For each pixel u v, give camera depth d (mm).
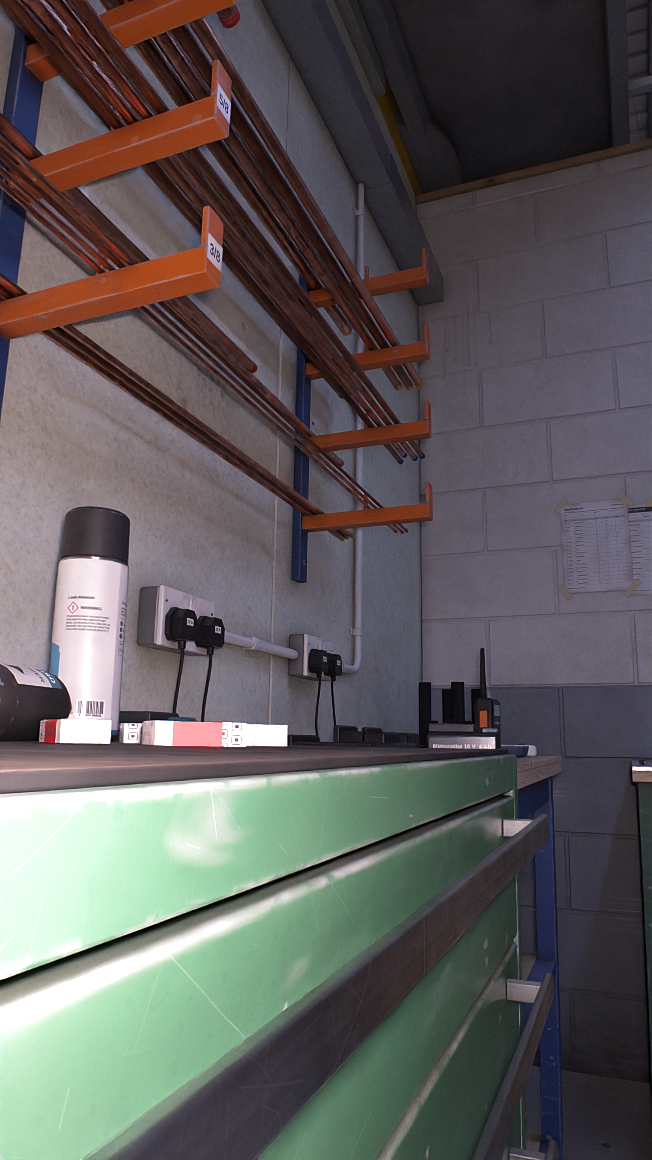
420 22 2443
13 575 868
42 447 925
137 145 794
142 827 148
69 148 831
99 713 678
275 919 199
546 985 500
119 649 708
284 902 205
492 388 2638
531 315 2636
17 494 881
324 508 1799
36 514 908
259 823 194
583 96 2718
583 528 2425
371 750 439
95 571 697
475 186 2806
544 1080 1508
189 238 1285
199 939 165
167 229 1220
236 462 1326
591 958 2180
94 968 136
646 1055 2076
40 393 926
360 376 1371
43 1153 117
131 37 859
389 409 1514
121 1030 138
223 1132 112
